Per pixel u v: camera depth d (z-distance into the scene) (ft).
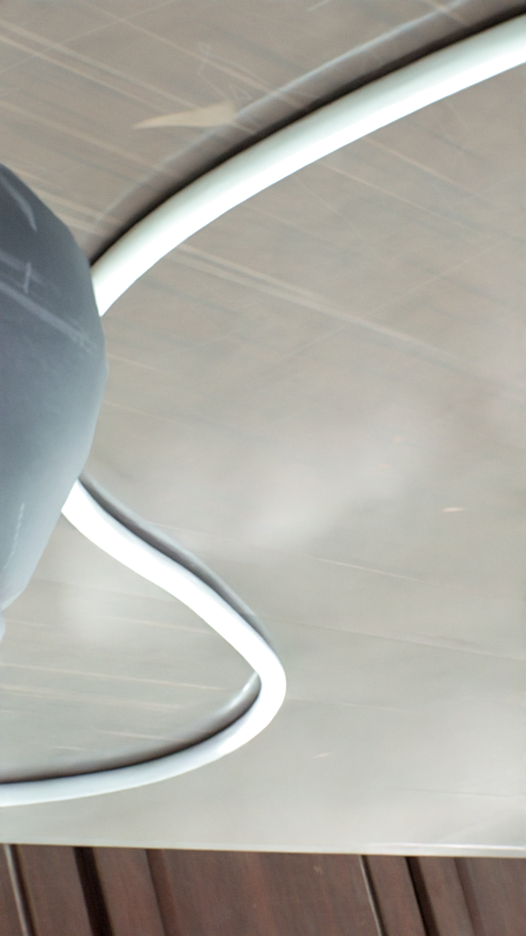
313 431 0.745
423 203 0.610
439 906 9.045
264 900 8.109
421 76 0.533
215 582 0.865
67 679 0.935
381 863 8.835
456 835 1.468
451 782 1.310
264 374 0.692
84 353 0.279
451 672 1.077
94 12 0.486
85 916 7.295
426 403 0.747
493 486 0.841
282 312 0.653
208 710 1.033
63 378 0.273
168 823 1.228
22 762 1.038
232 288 0.630
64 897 7.252
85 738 1.026
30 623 0.856
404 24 0.522
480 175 0.603
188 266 0.611
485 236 0.639
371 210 0.607
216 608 0.866
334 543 0.857
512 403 0.766
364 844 1.418
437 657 1.045
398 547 0.880
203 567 0.845
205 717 1.043
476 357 0.720
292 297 0.645
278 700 1.007
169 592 0.863
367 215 0.609
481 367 0.729
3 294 0.266
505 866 9.594
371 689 1.069
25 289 0.269
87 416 0.281
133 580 0.839
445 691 1.108
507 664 1.089
